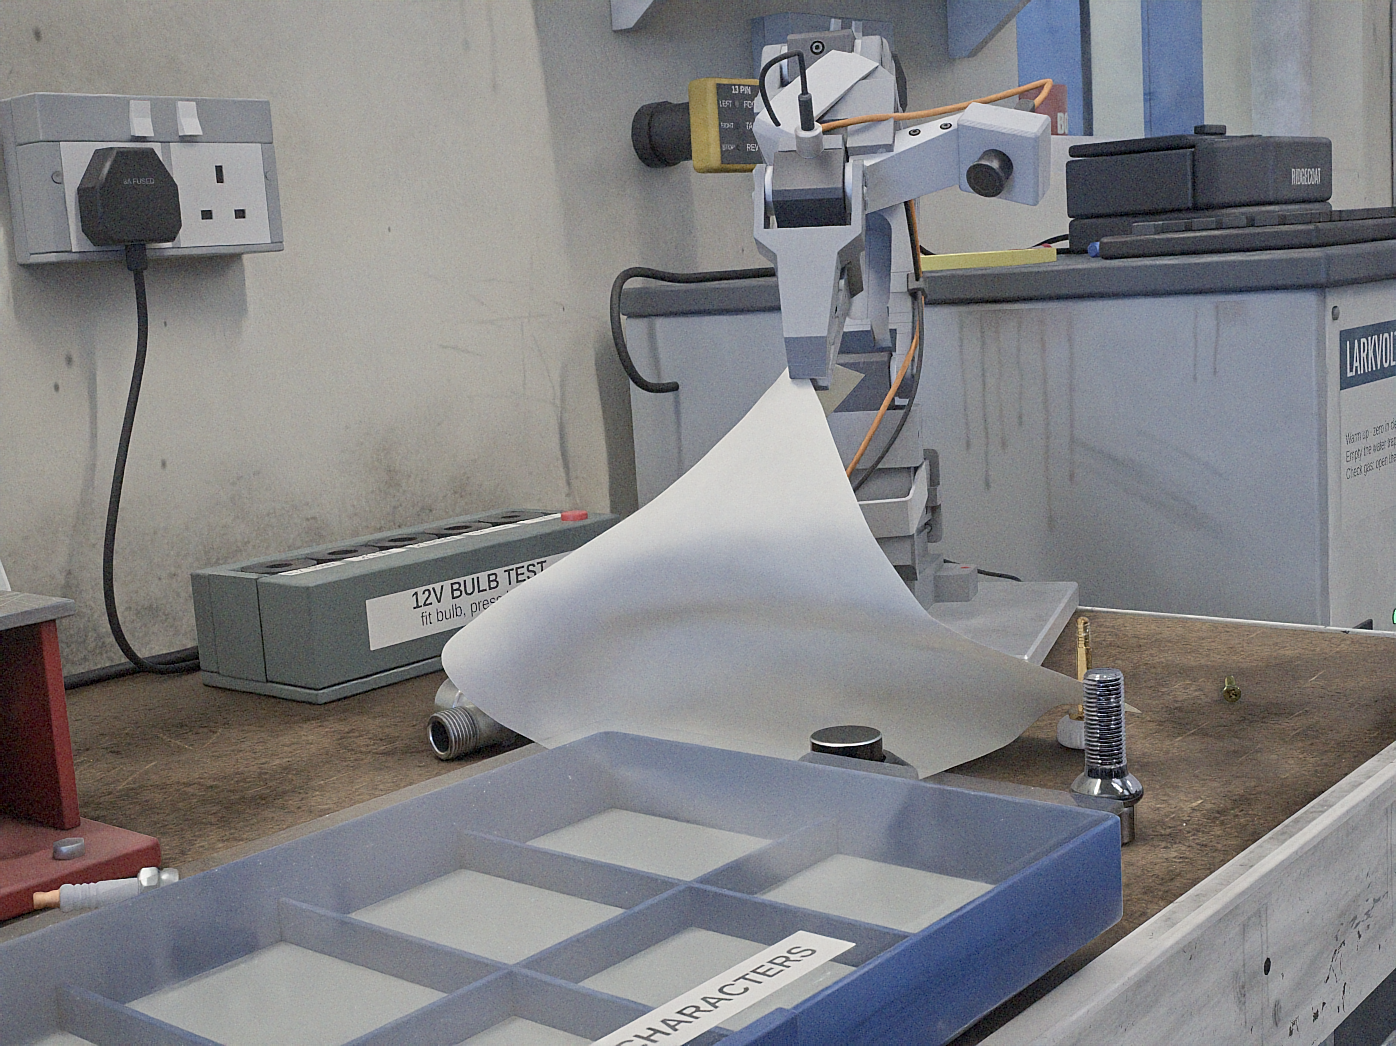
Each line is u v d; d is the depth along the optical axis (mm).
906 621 657
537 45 1229
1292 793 647
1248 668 833
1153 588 1035
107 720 880
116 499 931
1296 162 1392
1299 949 592
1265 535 986
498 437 1219
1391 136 2542
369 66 1118
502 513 1078
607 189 1291
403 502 1156
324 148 1094
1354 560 1010
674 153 1297
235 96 1042
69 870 618
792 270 698
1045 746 728
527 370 1237
